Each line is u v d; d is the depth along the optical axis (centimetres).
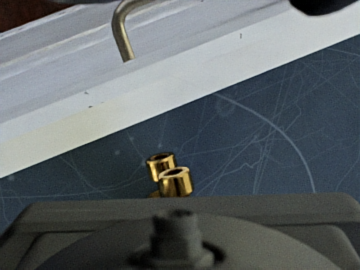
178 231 12.4
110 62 48.4
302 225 20.7
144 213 21.5
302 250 14.6
